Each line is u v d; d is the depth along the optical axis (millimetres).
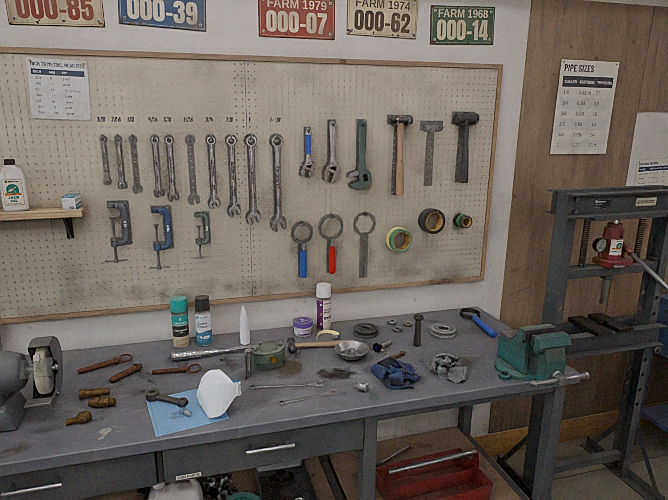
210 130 1966
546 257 2576
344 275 2276
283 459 1657
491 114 2281
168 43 1873
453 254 2403
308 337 2165
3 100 1756
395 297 2404
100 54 1796
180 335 2045
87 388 1757
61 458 1421
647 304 2474
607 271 2285
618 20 2350
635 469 2725
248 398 1703
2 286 1903
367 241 2265
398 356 1987
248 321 2073
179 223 2022
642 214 2197
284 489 2205
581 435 2978
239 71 1941
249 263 2142
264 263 2160
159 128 1914
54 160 1845
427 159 2245
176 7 1848
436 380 1825
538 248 2548
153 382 1799
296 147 2073
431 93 2173
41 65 1760
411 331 2231
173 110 1912
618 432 2670
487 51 2222
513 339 1854
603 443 2937
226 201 2051
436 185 2289
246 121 1994
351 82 2068
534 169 2427
